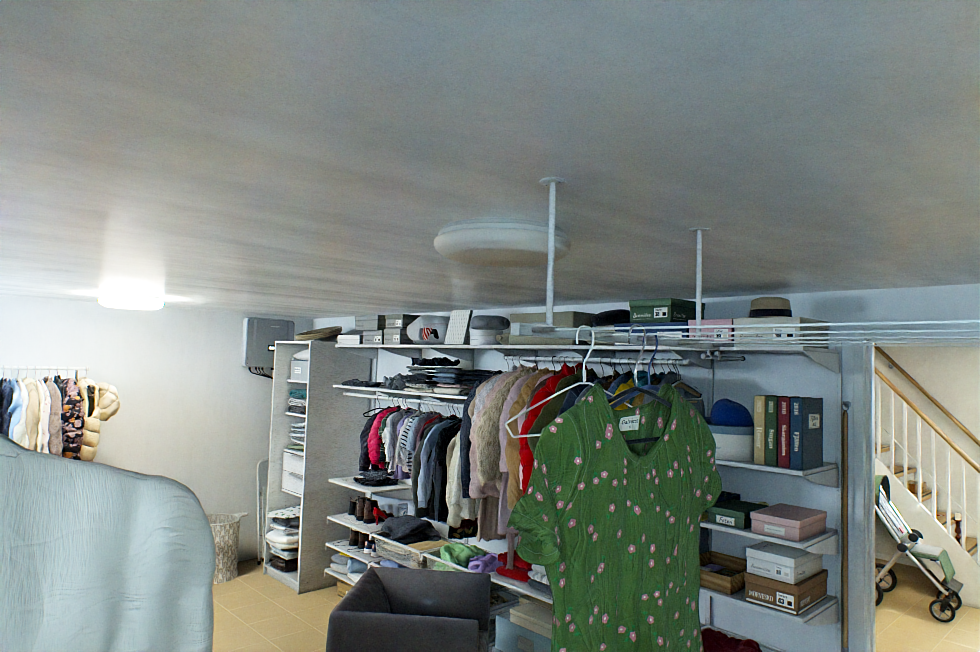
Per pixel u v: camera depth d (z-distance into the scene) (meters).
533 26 0.729
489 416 3.682
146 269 3.007
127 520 0.655
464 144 1.134
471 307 4.549
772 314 2.905
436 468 4.211
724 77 0.842
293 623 4.614
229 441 5.904
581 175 1.297
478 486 3.677
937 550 5.228
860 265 2.269
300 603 4.990
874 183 1.289
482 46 0.779
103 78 0.906
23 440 4.384
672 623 1.115
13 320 4.824
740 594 2.888
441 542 4.683
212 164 1.302
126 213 1.793
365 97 0.943
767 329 2.819
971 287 2.631
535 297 3.721
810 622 2.661
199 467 5.718
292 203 1.613
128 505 0.659
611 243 2.007
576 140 1.096
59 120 1.078
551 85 0.882
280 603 4.977
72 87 0.940
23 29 0.773
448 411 4.920
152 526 0.663
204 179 1.416
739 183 1.318
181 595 0.697
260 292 3.942
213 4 0.705
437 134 1.088
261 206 1.657
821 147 1.092
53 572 0.609
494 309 4.629
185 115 1.037
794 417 2.731
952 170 1.192
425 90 0.912
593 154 1.166
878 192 1.351
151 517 0.664
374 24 0.736
